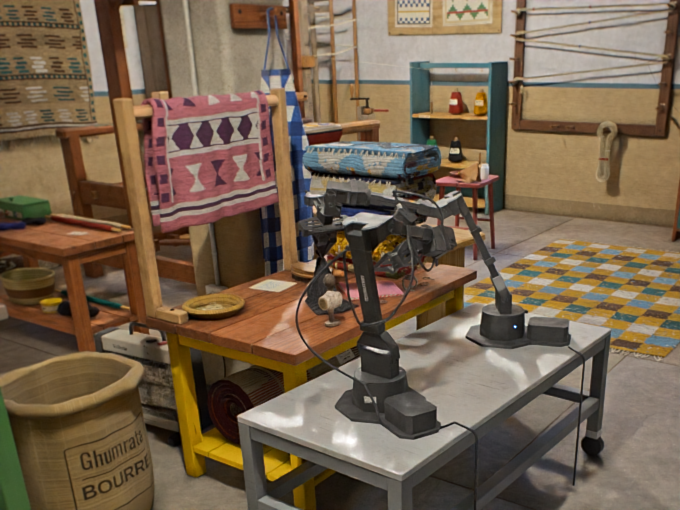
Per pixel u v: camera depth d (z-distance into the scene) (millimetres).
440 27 5965
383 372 1785
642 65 5185
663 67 5162
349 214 2452
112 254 3263
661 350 3299
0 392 1699
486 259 2156
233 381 2262
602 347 2298
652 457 2465
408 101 6358
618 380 3032
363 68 6487
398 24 6151
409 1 6031
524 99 5809
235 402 2295
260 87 2569
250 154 2321
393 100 6433
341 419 1777
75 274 3130
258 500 1871
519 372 2019
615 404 2830
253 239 2692
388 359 1762
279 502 1860
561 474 2374
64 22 4875
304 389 1935
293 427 1742
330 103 6794
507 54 5761
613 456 2474
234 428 2329
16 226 3345
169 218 2117
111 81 3819
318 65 6727
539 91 5724
